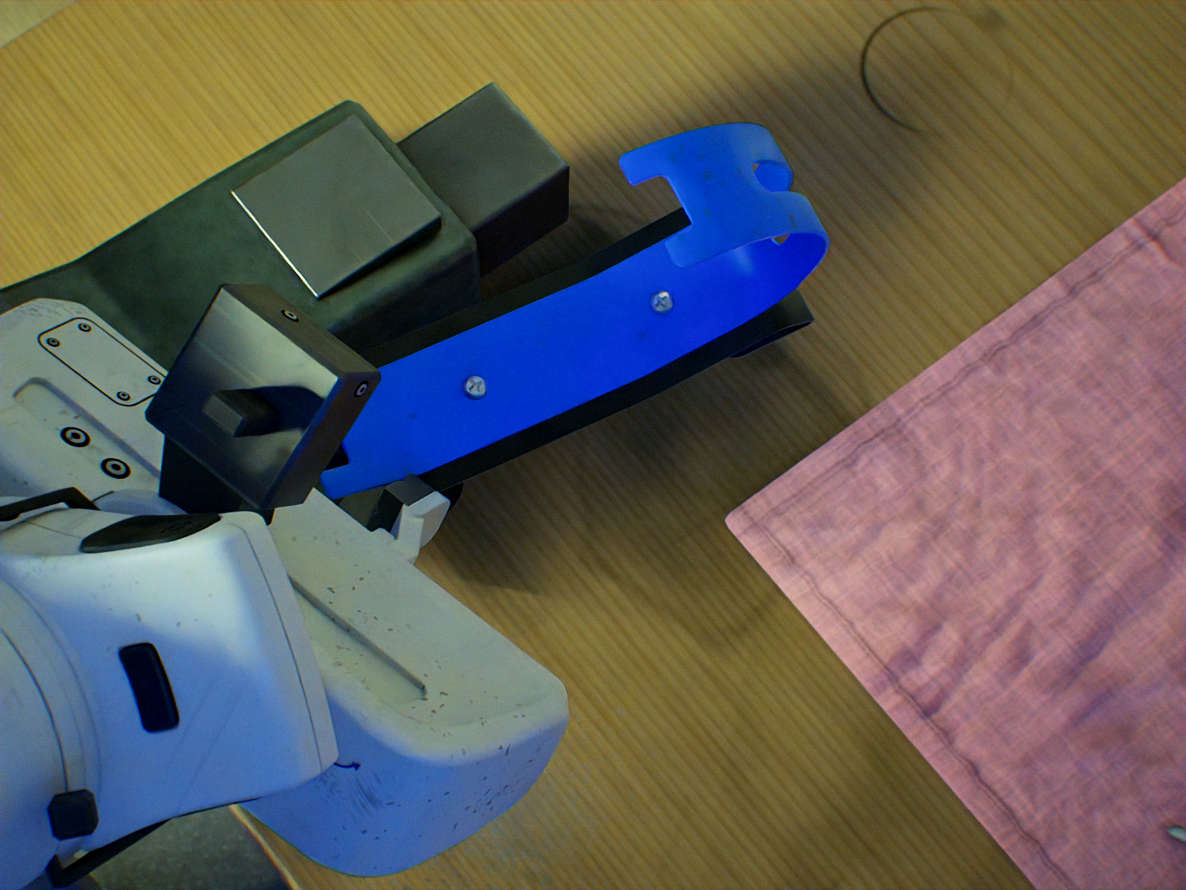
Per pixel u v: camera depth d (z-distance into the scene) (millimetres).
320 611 614
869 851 867
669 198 973
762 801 874
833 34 1005
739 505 920
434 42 1001
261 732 523
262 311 574
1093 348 946
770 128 986
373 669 604
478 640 627
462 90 992
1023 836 868
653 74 996
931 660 895
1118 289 957
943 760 879
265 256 821
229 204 829
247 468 576
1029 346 947
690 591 906
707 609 903
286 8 1007
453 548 912
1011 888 862
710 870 864
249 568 518
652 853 866
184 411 581
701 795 875
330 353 574
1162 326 951
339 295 816
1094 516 918
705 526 917
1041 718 886
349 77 994
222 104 989
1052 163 981
